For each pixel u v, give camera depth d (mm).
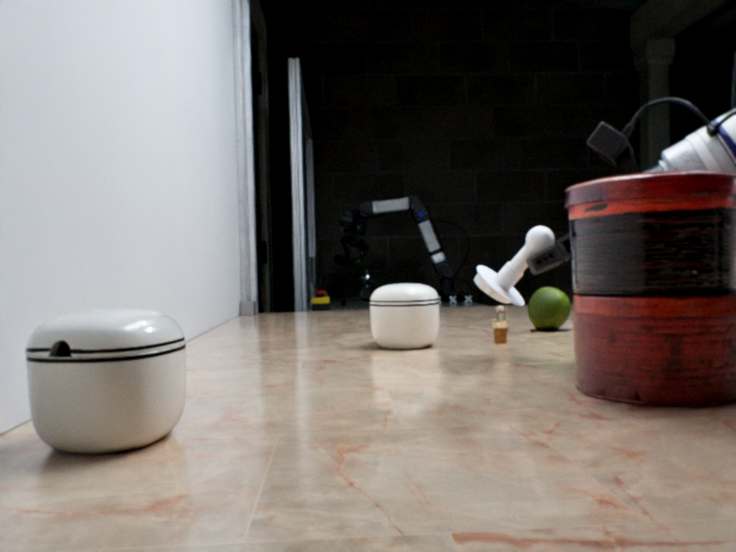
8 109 485
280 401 553
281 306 3583
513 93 3717
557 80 3726
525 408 501
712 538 259
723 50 3773
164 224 930
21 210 501
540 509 295
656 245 497
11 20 494
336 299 3328
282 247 3668
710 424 438
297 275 2298
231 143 1591
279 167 3658
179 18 1062
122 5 765
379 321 879
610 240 517
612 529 271
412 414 491
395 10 3675
